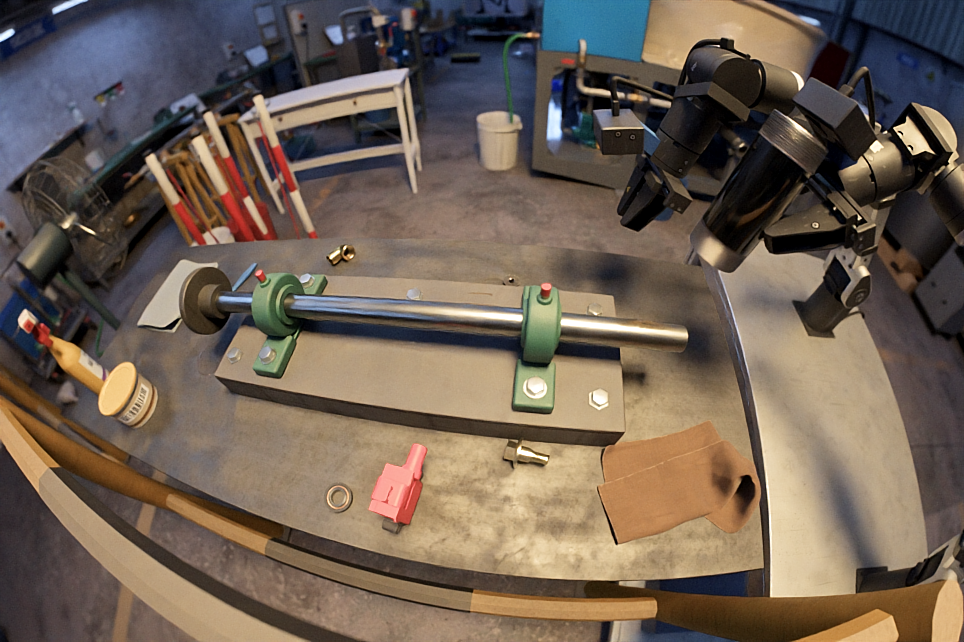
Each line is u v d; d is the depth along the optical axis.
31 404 0.627
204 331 0.401
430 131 2.805
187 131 1.494
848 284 0.393
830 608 0.152
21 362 1.290
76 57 1.044
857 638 0.089
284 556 0.509
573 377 0.374
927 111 0.104
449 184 2.205
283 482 0.357
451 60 4.717
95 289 1.929
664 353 0.445
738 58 0.202
